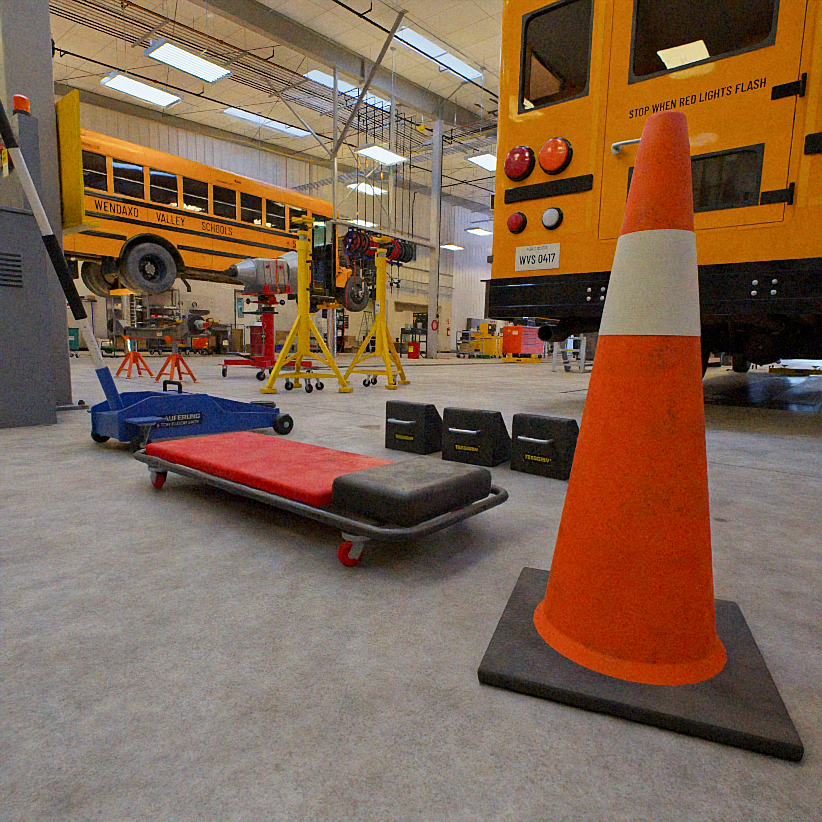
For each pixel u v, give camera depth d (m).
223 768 0.522
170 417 2.034
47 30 2.812
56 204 2.922
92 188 10.094
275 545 1.095
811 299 2.477
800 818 0.481
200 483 1.552
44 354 2.480
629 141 2.893
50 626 0.769
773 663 0.721
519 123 3.390
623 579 0.654
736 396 5.077
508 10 3.377
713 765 0.540
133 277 10.835
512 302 3.441
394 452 2.063
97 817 0.465
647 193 0.653
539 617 0.765
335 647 0.733
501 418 1.875
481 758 0.542
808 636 0.792
